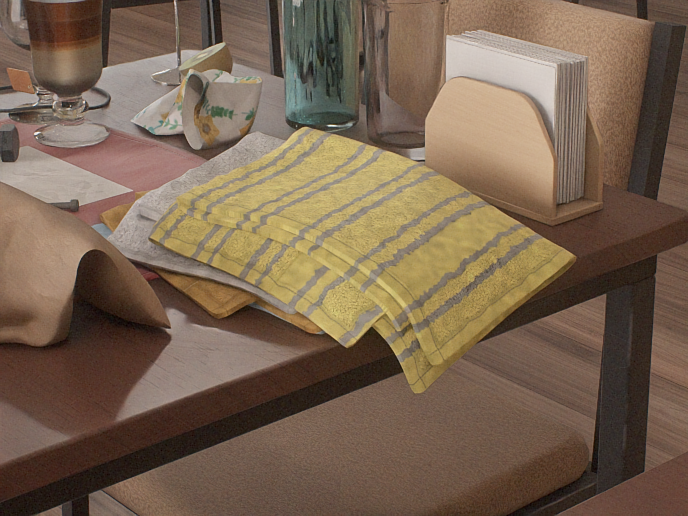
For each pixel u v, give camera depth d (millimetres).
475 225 1234
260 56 4686
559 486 1609
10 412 1051
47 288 1115
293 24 1536
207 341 1145
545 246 1253
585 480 1636
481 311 1200
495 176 1372
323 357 1134
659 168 1559
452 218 1232
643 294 1379
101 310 1196
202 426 1108
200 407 1076
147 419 1050
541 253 1246
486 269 1209
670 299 3081
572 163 1352
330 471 1568
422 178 1282
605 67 1560
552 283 1268
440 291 1177
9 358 1124
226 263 1197
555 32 1603
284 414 1154
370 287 1157
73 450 1020
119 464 1072
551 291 1270
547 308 1304
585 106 1344
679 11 5093
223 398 1086
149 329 1164
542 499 1604
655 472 969
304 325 1153
